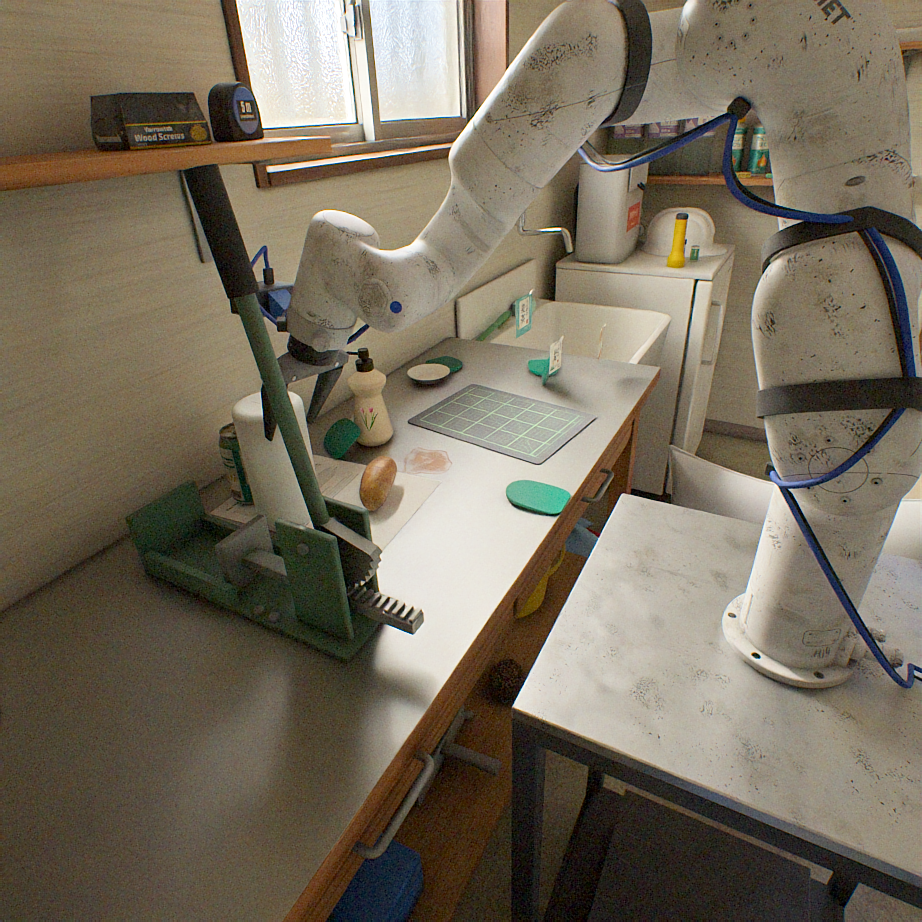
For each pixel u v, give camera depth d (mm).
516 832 672
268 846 501
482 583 768
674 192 2381
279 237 1032
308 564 647
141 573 812
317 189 1085
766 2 367
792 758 516
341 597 647
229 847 502
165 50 795
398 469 1021
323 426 1174
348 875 610
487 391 1280
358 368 1036
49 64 684
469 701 1294
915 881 441
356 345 1278
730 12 377
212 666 669
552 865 1211
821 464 420
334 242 595
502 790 1123
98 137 675
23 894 477
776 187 452
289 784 547
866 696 566
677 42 420
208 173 500
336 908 879
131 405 859
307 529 626
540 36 456
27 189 691
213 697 633
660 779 519
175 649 693
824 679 572
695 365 1984
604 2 445
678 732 542
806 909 915
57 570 816
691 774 507
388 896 890
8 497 743
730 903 926
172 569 770
